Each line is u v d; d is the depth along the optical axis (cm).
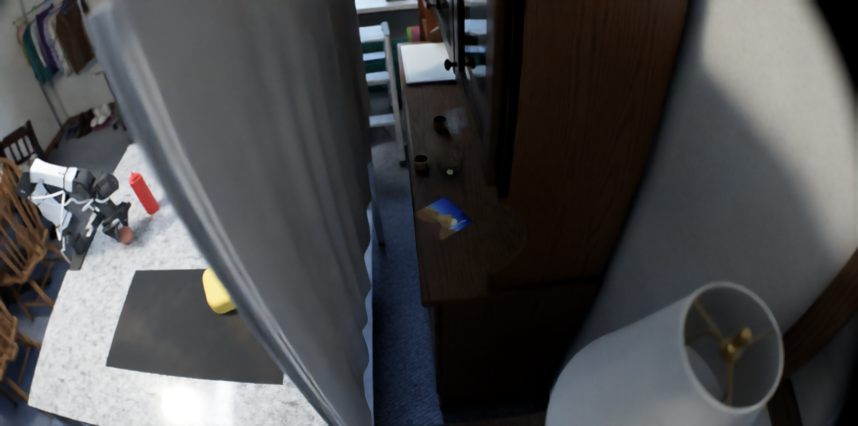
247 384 96.1
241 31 34.6
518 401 167.3
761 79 39.0
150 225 134.3
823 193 30.6
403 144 279.3
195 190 28.8
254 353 101.3
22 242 172.1
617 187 80.0
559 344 130.3
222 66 29.0
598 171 76.6
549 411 48.4
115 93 20.6
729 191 51.6
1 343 138.7
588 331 118.5
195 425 88.8
